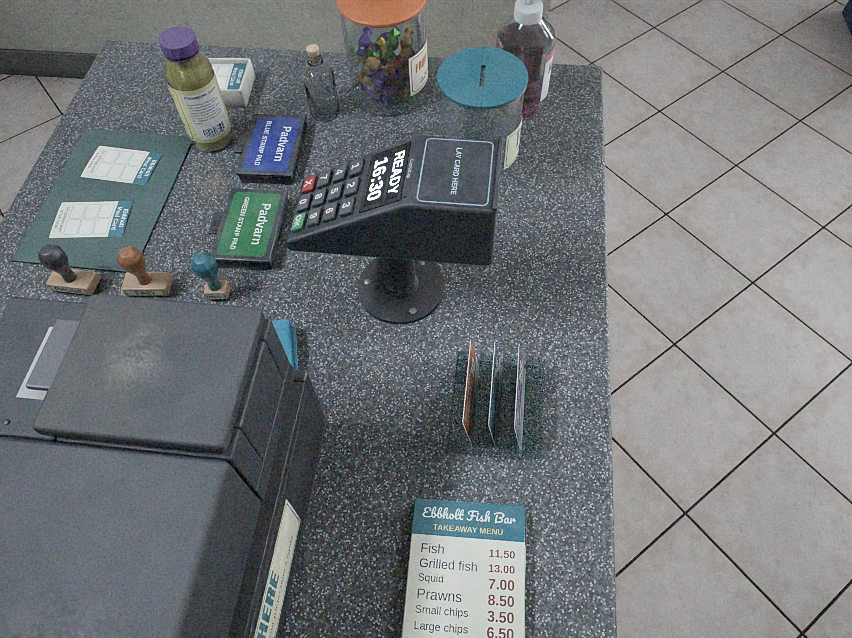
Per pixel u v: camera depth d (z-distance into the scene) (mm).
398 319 718
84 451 437
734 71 2227
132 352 461
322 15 1995
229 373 451
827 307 1739
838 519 1457
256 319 473
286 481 534
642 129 2097
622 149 2055
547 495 620
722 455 1539
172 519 412
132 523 412
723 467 1525
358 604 575
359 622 568
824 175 1976
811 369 1647
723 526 1456
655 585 1397
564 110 888
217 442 425
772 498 1485
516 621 551
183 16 2054
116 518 414
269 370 499
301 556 597
